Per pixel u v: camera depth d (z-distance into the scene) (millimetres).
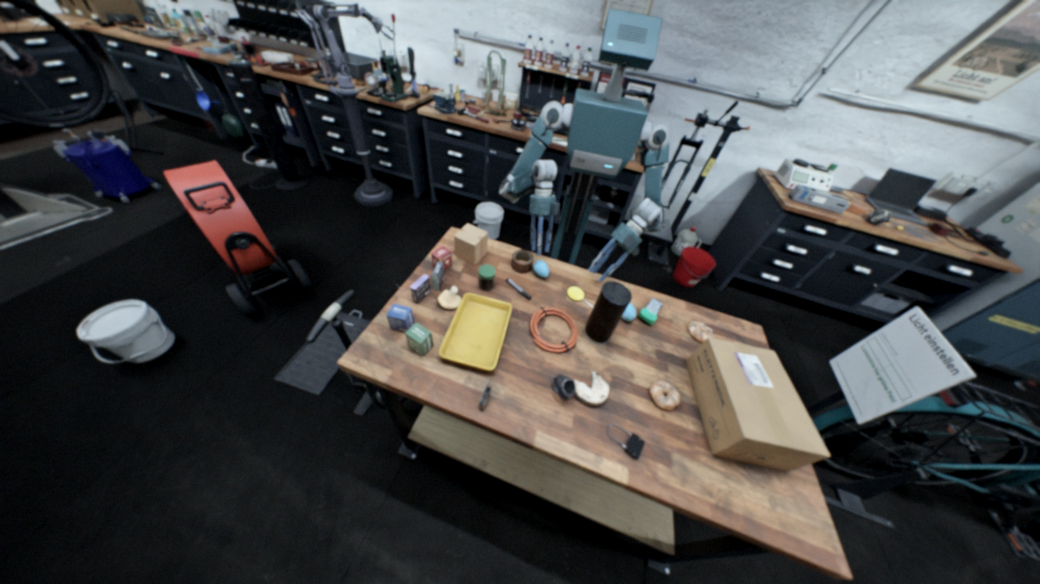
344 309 2008
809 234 2102
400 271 2314
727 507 725
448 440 1339
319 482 1348
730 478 772
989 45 1571
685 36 2049
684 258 2475
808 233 2100
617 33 960
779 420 746
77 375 1530
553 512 1376
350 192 2983
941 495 1643
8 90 2743
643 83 2282
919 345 1097
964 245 1940
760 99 2194
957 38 1623
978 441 1908
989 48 1580
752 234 2338
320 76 2653
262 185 2877
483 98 2847
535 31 2350
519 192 1197
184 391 1539
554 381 875
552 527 1338
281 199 2759
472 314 1034
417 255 2463
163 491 1262
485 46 2571
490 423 793
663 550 1165
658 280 2623
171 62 2954
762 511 728
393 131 2650
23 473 1246
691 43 2068
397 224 2717
